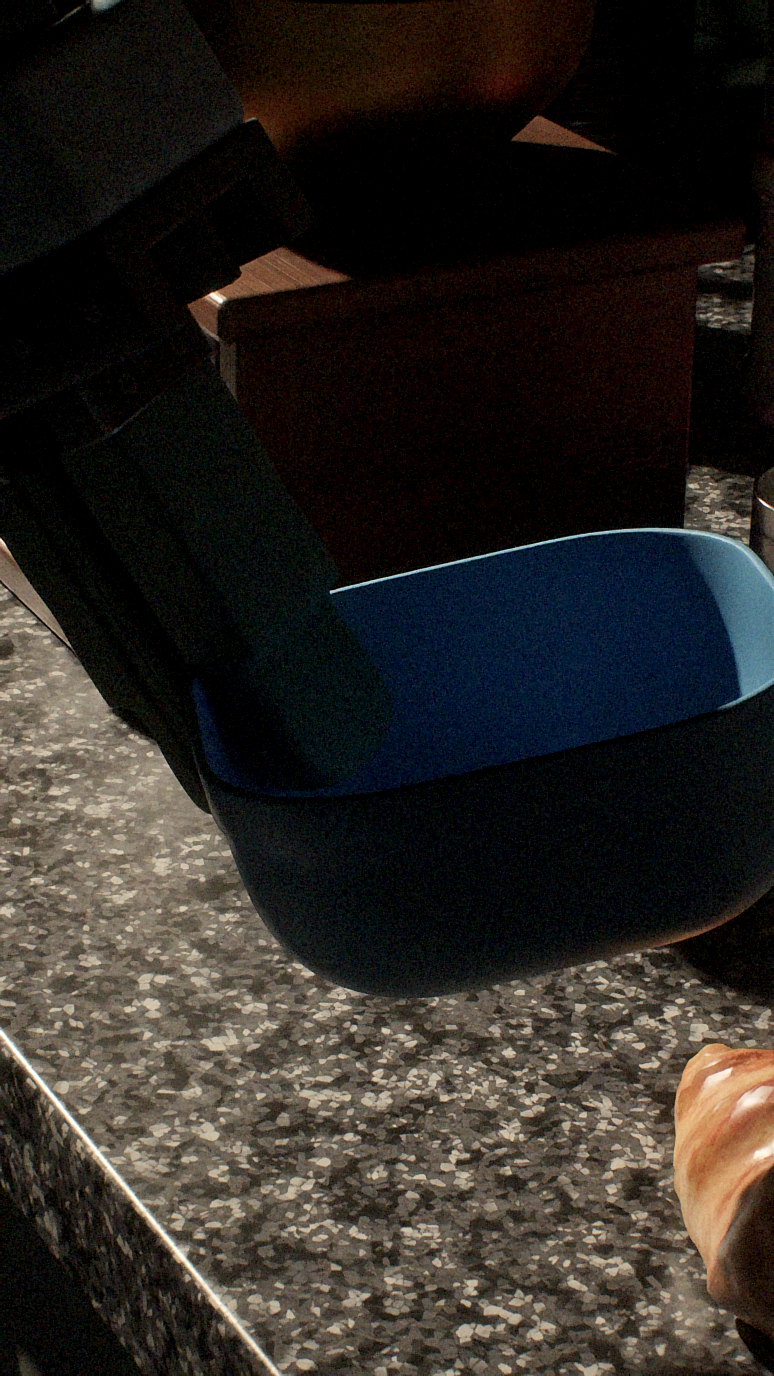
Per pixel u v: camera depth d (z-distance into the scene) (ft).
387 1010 2.123
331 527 2.433
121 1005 2.123
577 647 1.902
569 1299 1.847
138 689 1.840
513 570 1.888
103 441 1.752
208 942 2.196
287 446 2.385
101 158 1.651
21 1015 2.109
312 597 1.825
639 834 1.614
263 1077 2.049
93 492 1.780
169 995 2.135
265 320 2.302
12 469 1.805
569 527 2.542
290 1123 2.003
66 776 2.407
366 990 1.671
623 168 2.577
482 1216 1.918
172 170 1.692
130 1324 1.967
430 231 2.426
